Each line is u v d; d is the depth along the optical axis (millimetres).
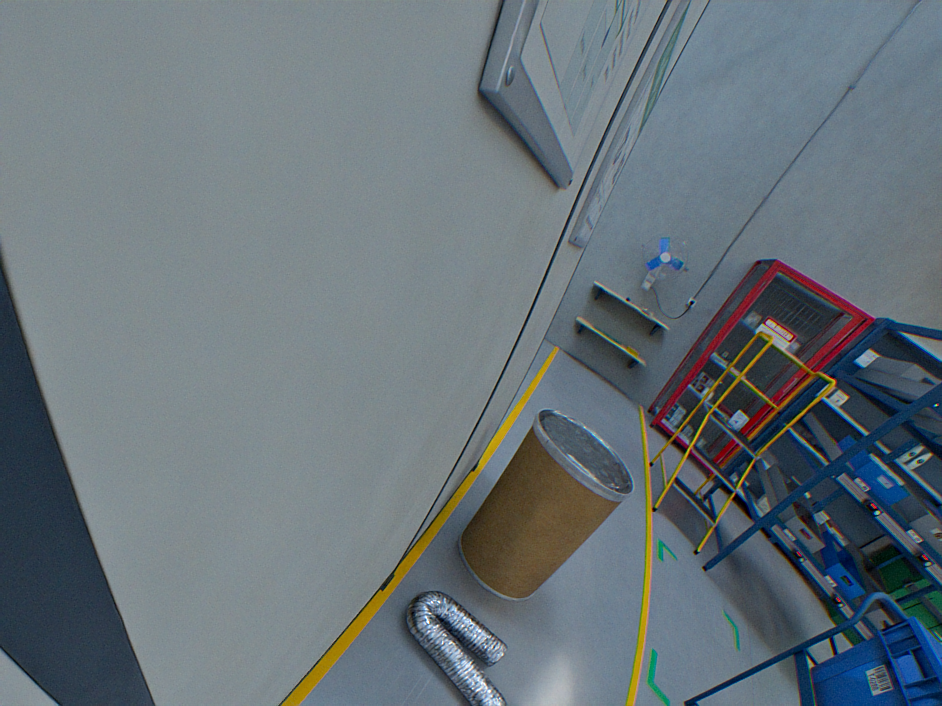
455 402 462
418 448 457
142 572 186
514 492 1129
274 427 185
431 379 318
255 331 128
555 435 922
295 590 428
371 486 396
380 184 98
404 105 66
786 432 875
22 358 78
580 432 953
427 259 163
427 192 115
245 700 642
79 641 179
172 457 148
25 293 67
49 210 55
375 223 117
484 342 383
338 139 72
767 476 1078
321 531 361
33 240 58
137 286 85
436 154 95
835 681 374
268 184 78
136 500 149
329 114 62
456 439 672
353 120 66
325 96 55
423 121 76
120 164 53
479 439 1078
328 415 218
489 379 574
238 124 56
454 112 76
